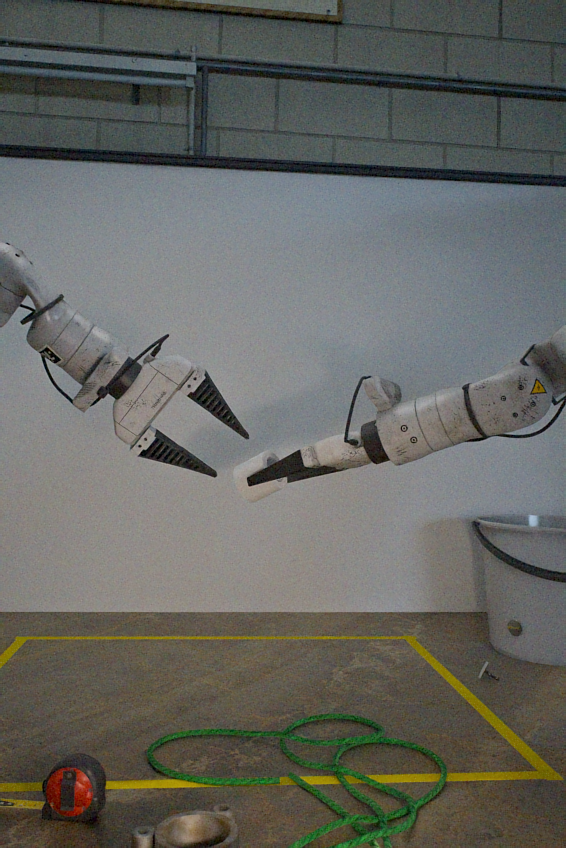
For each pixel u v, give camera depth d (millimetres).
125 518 1683
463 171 1762
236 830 609
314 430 1729
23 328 1677
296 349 1731
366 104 2626
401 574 1736
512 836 730
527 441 1774
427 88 2659
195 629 1530
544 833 737
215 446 1707
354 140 2619
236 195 1731
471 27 2684
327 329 1740
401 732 993
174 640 1440
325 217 1749
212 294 1718
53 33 2500
